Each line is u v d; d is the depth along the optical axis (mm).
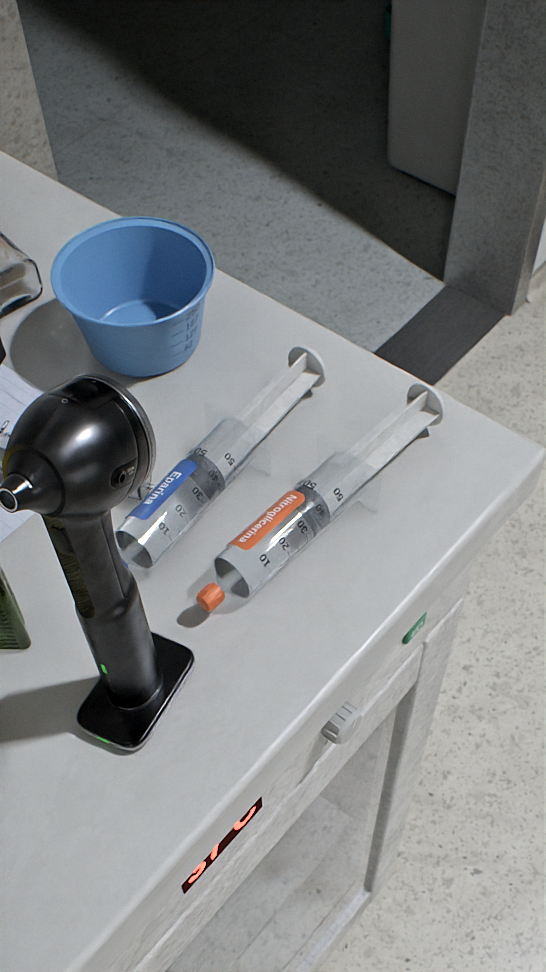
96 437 339
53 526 367
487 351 1896
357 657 516
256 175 2163
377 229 2071
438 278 1997
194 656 508
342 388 605
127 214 2107
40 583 540
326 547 548
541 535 1686
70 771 486
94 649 441
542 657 1572
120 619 424
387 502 563
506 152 1691
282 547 517
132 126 2255
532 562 1660
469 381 1860
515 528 1694
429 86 1946
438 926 1369
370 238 2058
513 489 569
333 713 534
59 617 529
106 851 466
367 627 523
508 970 1339
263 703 502
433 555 544
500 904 1383
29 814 475
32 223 684
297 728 499
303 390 581
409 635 623
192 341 605
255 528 517
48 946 445
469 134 1713
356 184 2143
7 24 741
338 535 552
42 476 334
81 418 337
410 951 1353
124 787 481
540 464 583
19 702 505
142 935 547
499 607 1618
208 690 506
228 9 2480
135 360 594
